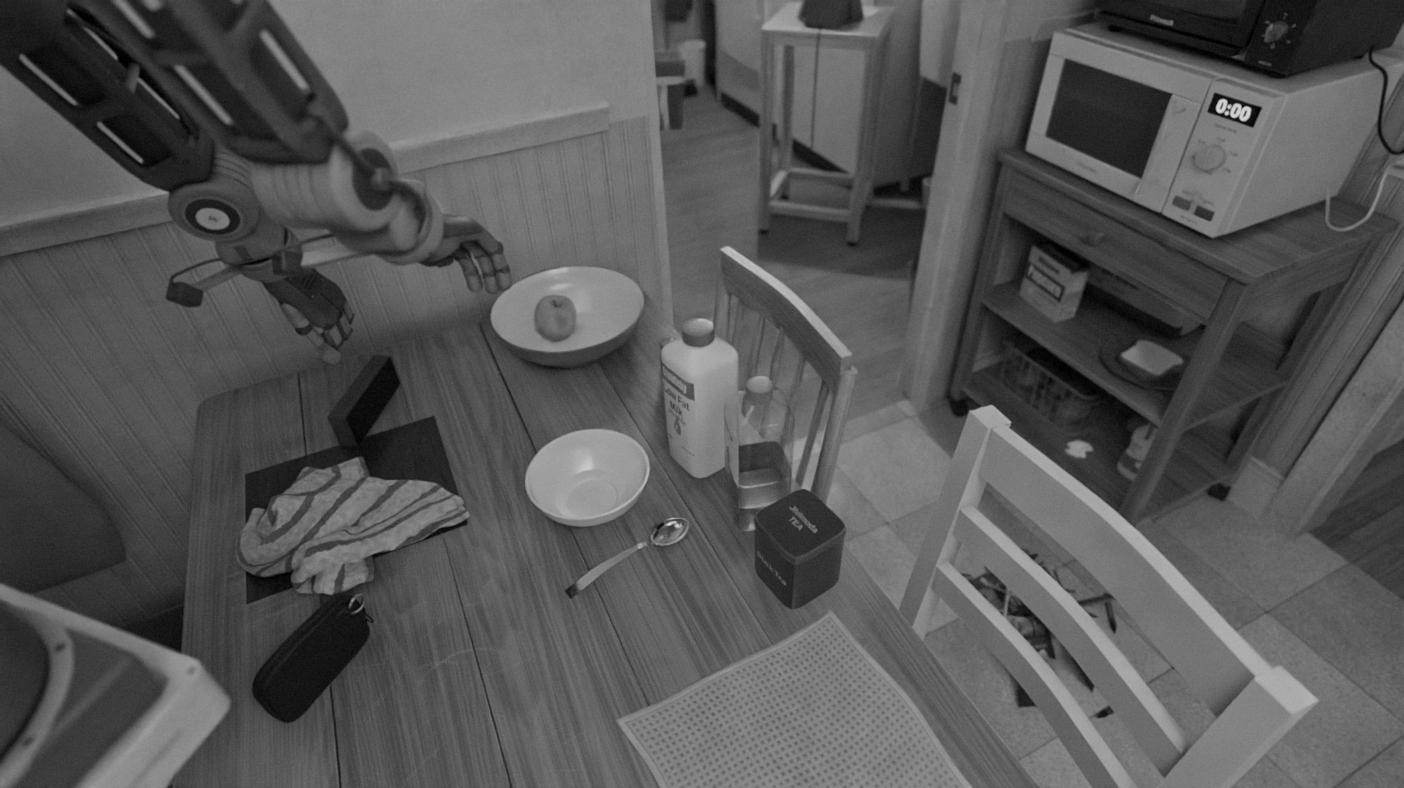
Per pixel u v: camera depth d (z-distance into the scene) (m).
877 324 2.664
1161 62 1.409
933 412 2.300
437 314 1.422
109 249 1.128
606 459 1.105
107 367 1.220
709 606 0.934
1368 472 2.054
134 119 0.616
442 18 1.148
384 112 1.187
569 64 1.269
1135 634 1.706
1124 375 1.715
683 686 0.854
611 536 1.024
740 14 3.812
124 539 1.402
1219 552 1.869
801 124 3.627
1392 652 1.651
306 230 1.235
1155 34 1.445
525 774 0.785
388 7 1.110
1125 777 0.805
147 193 1.097
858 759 0.785
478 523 1.049
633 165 1.426
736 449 0.926
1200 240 1.437
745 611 0.927
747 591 0.949
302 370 1.368
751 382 0.913
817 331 1.157
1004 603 1.720
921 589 1.063
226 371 1.309
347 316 0.889
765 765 0.783
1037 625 1.687
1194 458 1.940
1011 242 2.046
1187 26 1.394
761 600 0.938
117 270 1.148
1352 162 1.477
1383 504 1.967
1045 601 0.868
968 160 1.823
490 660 0.887
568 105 1.308
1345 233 1.438
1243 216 1.413
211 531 1.055
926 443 2.199
